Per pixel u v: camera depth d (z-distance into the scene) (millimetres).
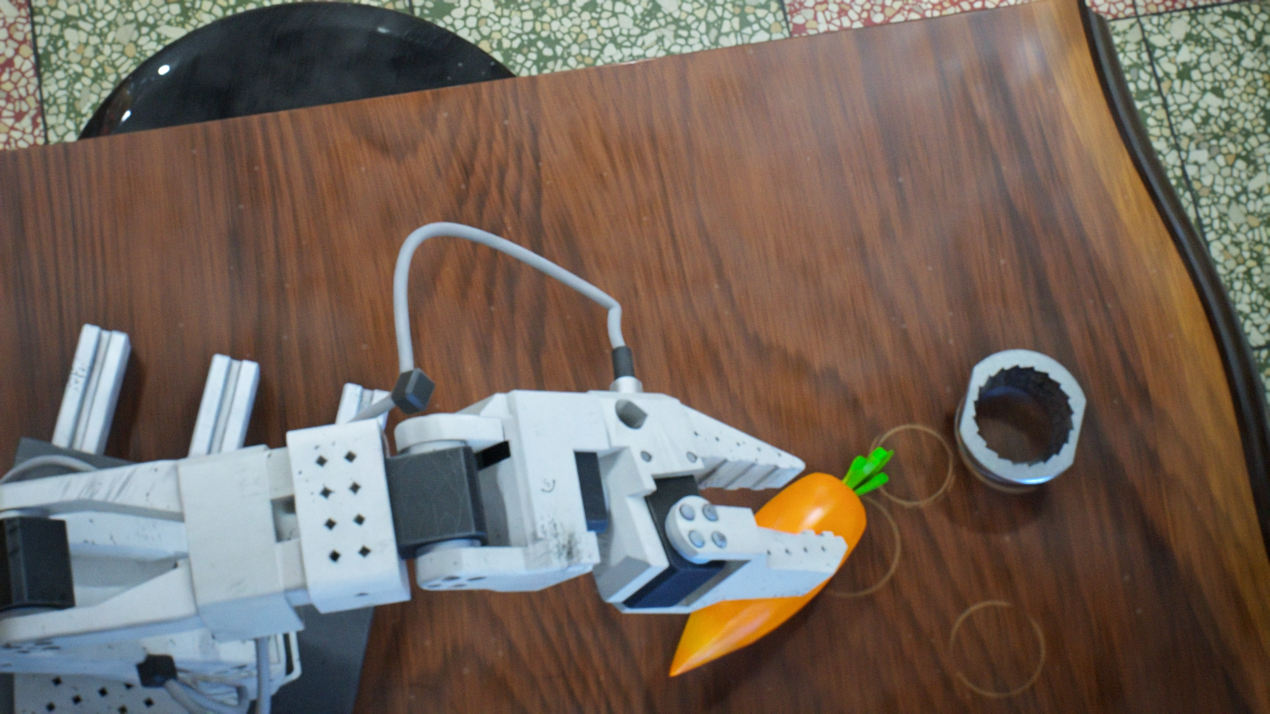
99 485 746
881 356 1074
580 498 764
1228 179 1972
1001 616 1031
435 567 729
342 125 1089
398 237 1071
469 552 732
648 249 1082
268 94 1339
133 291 1045
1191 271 1110
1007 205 1112
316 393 1037
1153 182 1143
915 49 1139
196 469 744
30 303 1037
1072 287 1098
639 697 998
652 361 1061
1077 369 1082
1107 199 1119
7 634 729
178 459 1017
